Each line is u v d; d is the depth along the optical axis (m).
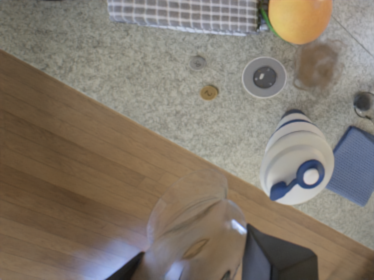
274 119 0.286
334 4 0.301
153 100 0.238
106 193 0.943
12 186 0.839
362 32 0.319
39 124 0.850
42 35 0.203
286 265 0.069
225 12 0.201
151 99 0.237
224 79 0.261
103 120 0.918
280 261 0.072
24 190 0.852
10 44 0.197
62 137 0.877
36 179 0.861
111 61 0.222
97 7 0.215
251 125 0.276
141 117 0.235
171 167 1.020
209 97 0.254
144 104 0.235
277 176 0.165
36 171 0.859
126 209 0.973
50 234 0.890
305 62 0.293
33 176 0.857
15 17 0.196
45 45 0.205
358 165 0.327
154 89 0.237
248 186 1.151
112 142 0.935
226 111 0.264
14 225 0.851
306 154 0.172
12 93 0.817
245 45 0.265
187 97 0.249
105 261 0.963
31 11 0.199
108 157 0.934
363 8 0.317
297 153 0.169
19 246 0.861
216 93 0.256
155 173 1.000
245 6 0.208
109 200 0.949
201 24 0.194
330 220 0.328
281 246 0.084
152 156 0.990
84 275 0.941
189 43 0.245
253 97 0.274
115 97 0.226
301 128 0.189
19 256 0.863
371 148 0.332
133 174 0.971
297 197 0.173
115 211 0.960
